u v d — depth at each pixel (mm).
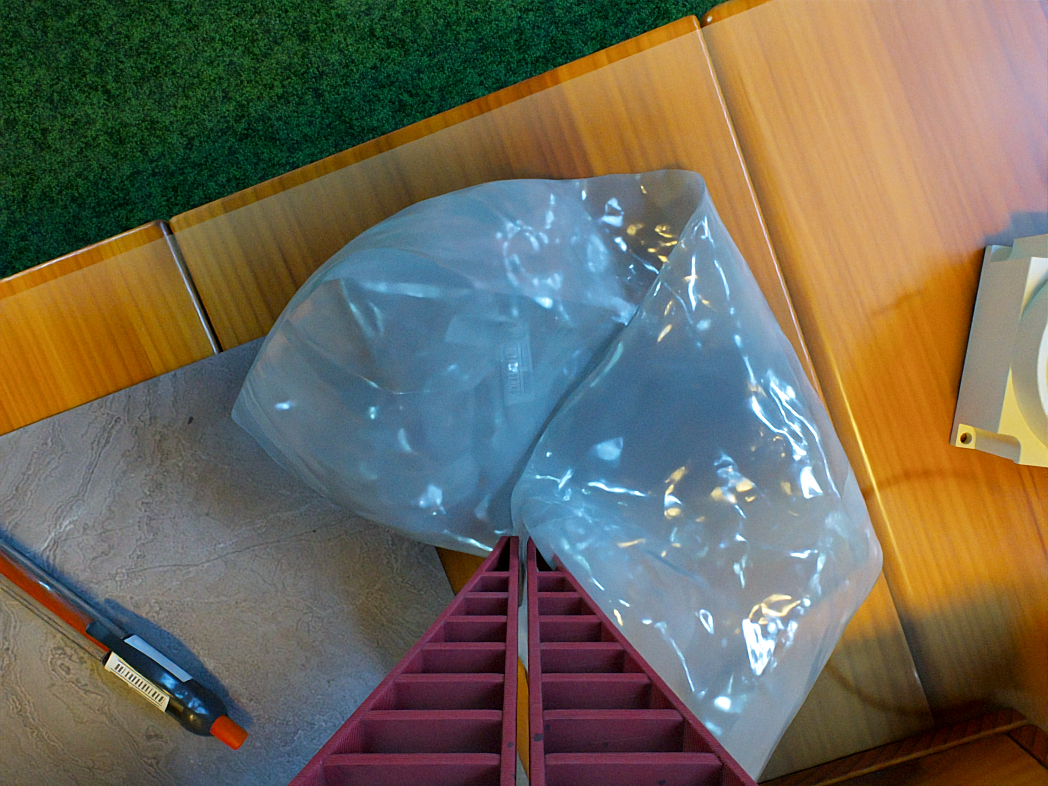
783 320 203
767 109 198
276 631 211
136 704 213
